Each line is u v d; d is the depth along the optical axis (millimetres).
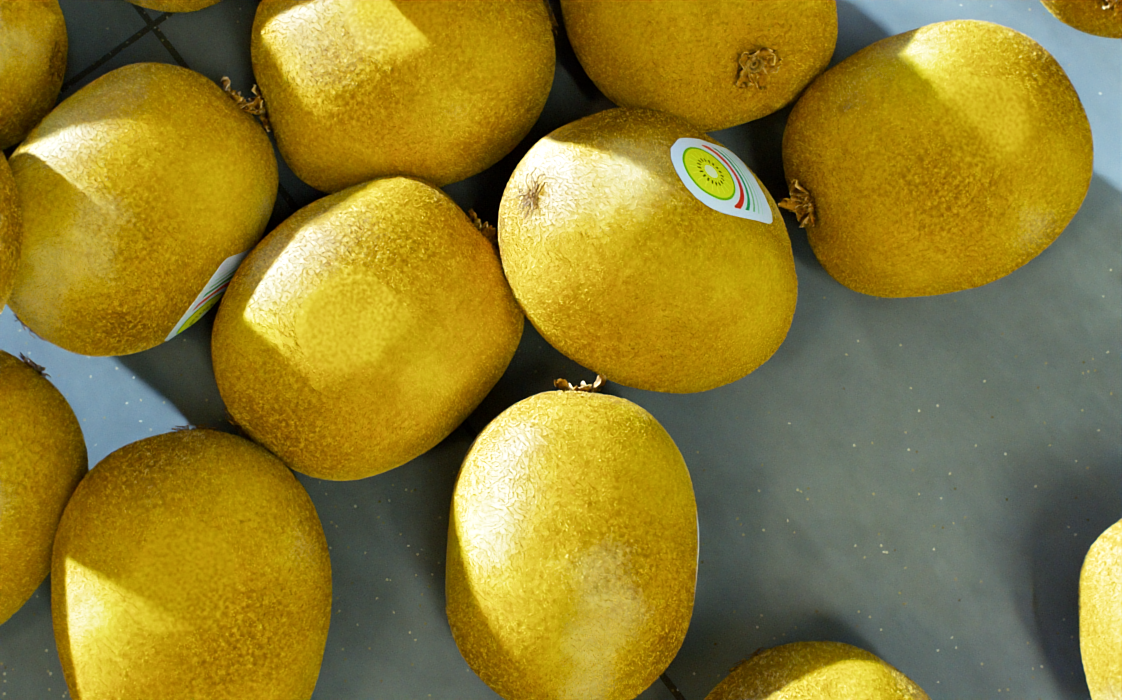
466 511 425
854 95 446
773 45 448
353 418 433
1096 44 501
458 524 427
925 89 442
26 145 445
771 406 479
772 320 444
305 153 458
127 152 435
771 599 467
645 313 429
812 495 474
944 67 445
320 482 475
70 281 437
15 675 464
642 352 436
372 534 472
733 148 495
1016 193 442
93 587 420
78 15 504
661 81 447
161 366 482
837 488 474
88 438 478
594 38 457
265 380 434
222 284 457
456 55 448
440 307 435
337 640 466
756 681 423
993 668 464
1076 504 473
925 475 475
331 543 471
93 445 477
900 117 441
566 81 499
